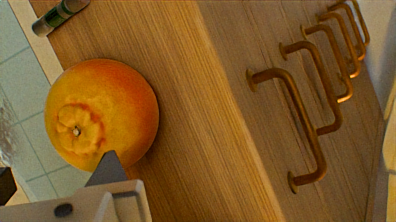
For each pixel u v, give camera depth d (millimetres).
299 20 625
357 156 692
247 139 331
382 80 1116
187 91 337
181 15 320
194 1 317
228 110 329
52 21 349
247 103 344
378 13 1074
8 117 414
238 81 341
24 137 414
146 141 313
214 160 346
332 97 509
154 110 316
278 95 465
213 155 345
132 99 299
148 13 330
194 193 363
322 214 472
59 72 376
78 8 339
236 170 342
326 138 570
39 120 401
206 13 327
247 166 337
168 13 324
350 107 753
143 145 312
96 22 349
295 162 447
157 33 332
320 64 503
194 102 337
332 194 523
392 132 1013
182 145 353
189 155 353
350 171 627
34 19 369
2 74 401
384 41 1088
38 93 392
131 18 336
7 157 431
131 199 171
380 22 1078
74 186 409
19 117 409
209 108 334
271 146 405
